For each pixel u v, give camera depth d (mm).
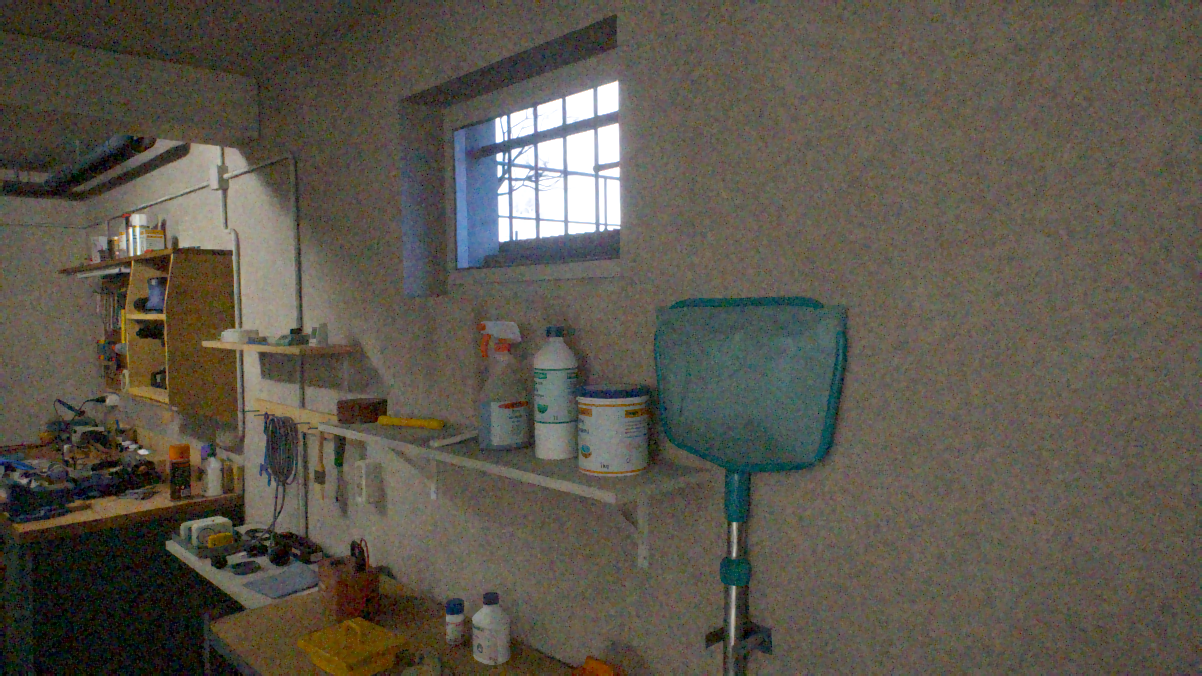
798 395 1127
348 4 2047
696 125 1311
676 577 1380
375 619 1834
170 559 2789
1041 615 955
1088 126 900
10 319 4460
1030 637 965
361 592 1830
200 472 3231
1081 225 908
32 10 2095
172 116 2517
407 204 2043
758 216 1227
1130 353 879
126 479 2993
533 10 1611
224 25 2196
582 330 1537
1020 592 970
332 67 2285
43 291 4556
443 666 1461
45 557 2551
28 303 4512
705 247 1306
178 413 3506
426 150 2079
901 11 1052
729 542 1237
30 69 2278
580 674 1310
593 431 1274
